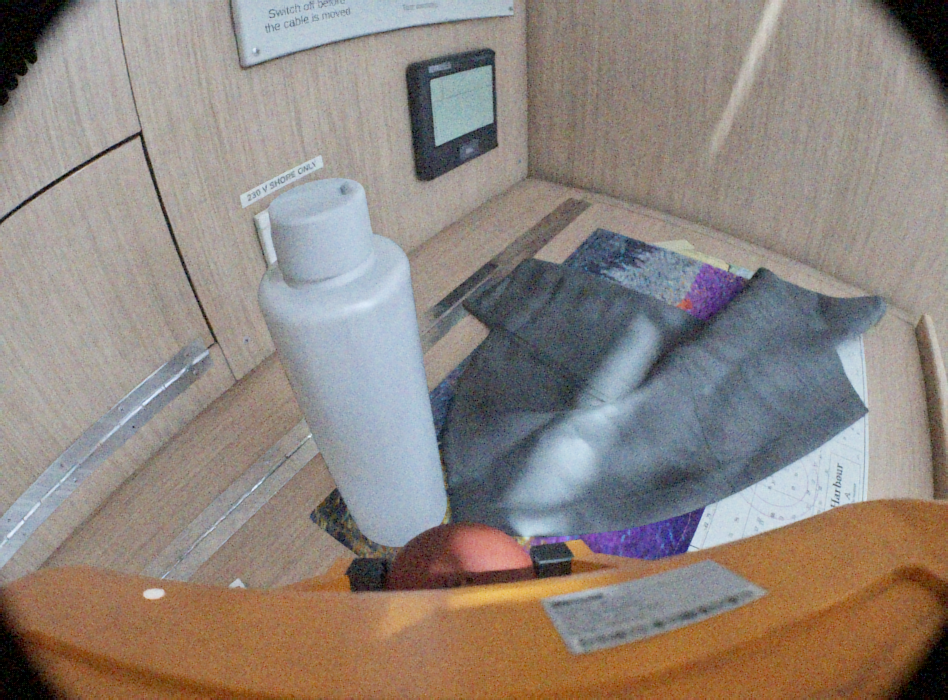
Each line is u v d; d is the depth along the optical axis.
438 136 0.379
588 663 0.050
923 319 0.316
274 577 0.216
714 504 0.235
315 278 0.131
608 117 0.457
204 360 0.289
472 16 0.351
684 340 0.323
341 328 0.132
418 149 0.379
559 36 0.425
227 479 0.260
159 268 0.237
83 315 0.202
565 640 0.057
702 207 0.456
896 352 0.310
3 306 0.153
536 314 0.352
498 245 0.438
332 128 0.306
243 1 0.194
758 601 0.055
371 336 0.139
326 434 0.165
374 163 0.355
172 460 0.270
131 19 0.152
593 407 0.254
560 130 0.500
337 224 0.123
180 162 0.223
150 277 0.234
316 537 0.234
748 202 0.419
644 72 0.401
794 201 0.385
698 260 0.411
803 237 0.399
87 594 0.061
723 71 0.352
